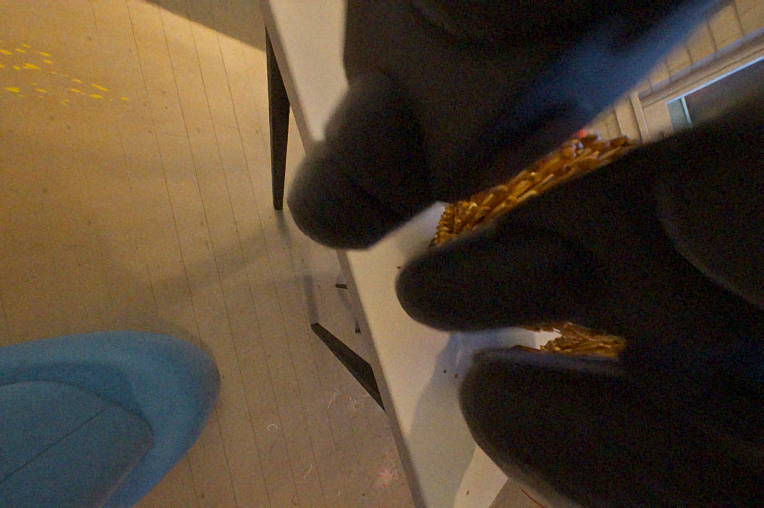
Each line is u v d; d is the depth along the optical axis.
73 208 0.522
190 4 0.735
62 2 0.567
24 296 0.465
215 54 0.754
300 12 0.137
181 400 0.457
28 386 0.342
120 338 0.469
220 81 0.749
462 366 0.169
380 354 0.131
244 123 0.771
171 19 0.698
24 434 0.282
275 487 0.653
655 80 1.171
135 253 0.568
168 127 0.649
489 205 0.103
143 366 0.436
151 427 0.423
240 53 0.802
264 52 0.855
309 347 0.772
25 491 0.244
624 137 0.072
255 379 0.669
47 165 0.511
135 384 0.420
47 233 0.495
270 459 0.657
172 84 0.671
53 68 0.540
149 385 0.430
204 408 0.500
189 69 0.703
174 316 0.590
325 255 0.861
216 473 0.587
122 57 0.616
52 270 0.491
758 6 0.914
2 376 0.344
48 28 0.546
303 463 0.704
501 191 0.081
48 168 0.511
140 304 0.558
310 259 0.825
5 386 0.340
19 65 0.511
